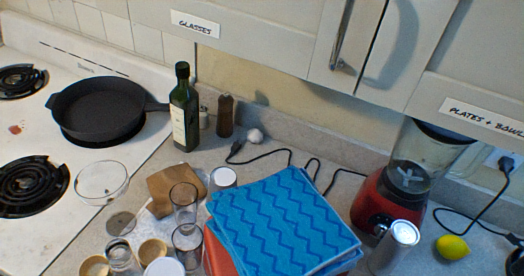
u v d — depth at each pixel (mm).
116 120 1048
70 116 1040
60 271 751
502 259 879
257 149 1054
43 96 1116
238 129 1103
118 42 1122
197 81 1085
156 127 1073
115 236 819
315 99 958
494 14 385
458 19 403
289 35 496
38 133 1009
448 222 941
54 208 851
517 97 430
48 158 953
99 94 1118
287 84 964
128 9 588
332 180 994
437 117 482
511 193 889
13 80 1140
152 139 1038
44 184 929
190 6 533
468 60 426
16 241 785
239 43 539
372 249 864
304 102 979
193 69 1063
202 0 525
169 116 1112
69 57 1181
